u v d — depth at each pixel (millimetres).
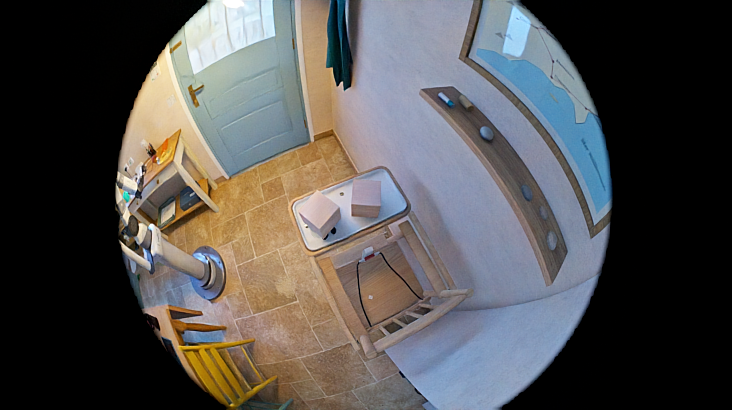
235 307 1179
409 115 770
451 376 324
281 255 1430
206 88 898
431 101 446
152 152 782
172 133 928
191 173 1359
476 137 390
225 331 1051
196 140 1165
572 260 247
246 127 1416
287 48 1033
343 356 1104
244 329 1103
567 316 158
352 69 1035
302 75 1285
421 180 886
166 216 1235
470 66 379
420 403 857
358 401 889
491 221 559
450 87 485
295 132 1751
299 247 1472
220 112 1153
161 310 431
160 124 767
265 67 1074
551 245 268
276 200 1638
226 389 344
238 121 1321
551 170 295
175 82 636
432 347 617
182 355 336
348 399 896
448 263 898
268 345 1075
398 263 910
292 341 1124
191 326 643
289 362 1029
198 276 1066
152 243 578
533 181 350
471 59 367
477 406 131
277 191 1677
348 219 779
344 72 1015
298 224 738
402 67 657
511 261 501
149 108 563
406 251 1368
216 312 1117
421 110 687
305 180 1741
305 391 901
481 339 434
